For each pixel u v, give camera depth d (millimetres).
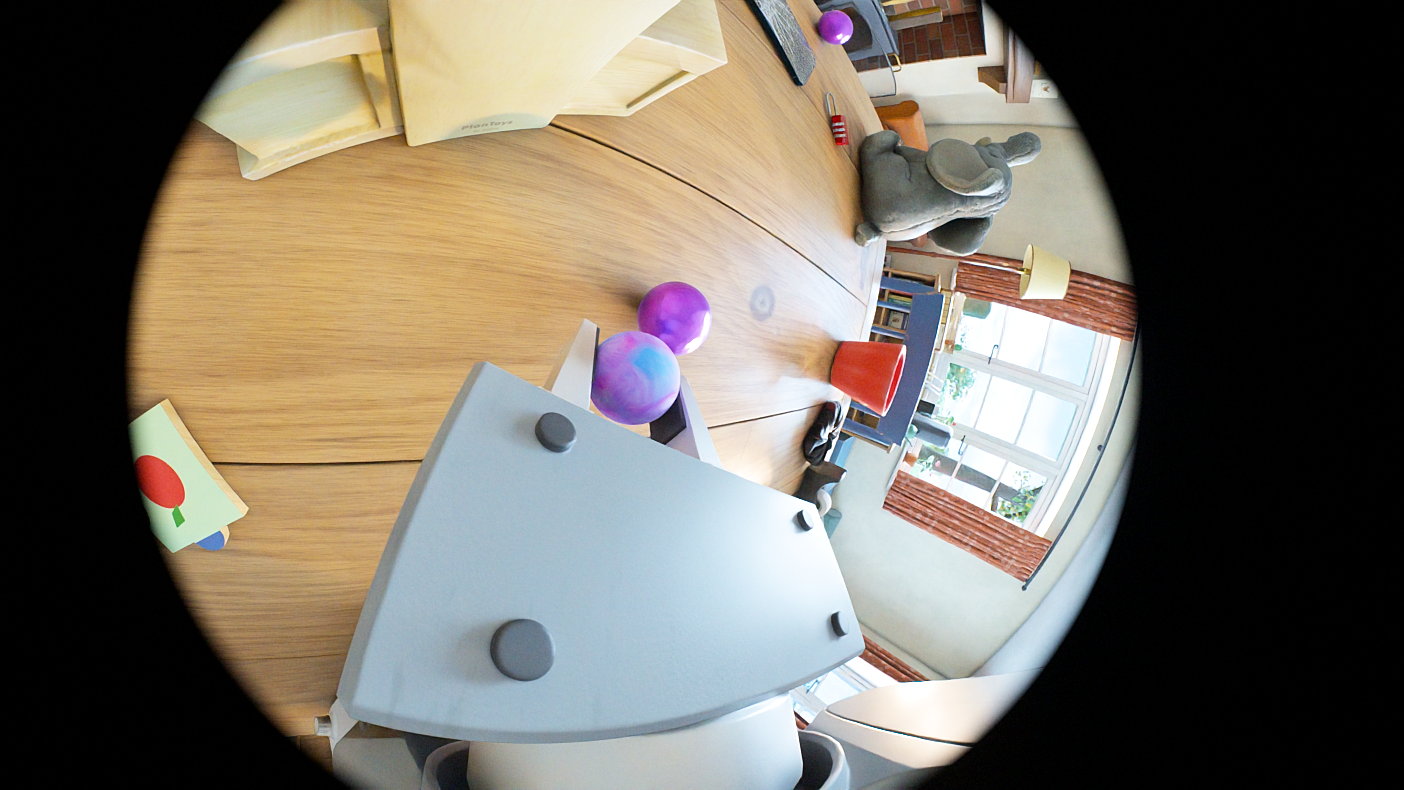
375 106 62
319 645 106
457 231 118
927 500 1573
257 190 60
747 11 155
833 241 320
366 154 84
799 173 245
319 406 100
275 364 83
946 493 1477
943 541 1451
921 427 1603
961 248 283
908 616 1508
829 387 436
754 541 52
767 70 186
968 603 1165
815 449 426
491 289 136
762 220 230
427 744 77
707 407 255
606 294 172
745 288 241
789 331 304
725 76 167
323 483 105
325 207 81
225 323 65
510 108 91
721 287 224
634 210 165
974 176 209
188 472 55
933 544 1508
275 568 89
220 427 69
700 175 182
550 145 127
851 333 440
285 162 61
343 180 82
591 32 55
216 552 66
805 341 334
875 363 351
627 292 179
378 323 109
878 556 1845
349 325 101
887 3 576
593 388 109
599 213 154
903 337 573
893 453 1885
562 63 69
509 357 151
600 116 134
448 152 103
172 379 50
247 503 79
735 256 223
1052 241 882
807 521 67
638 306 187
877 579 1805
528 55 60
